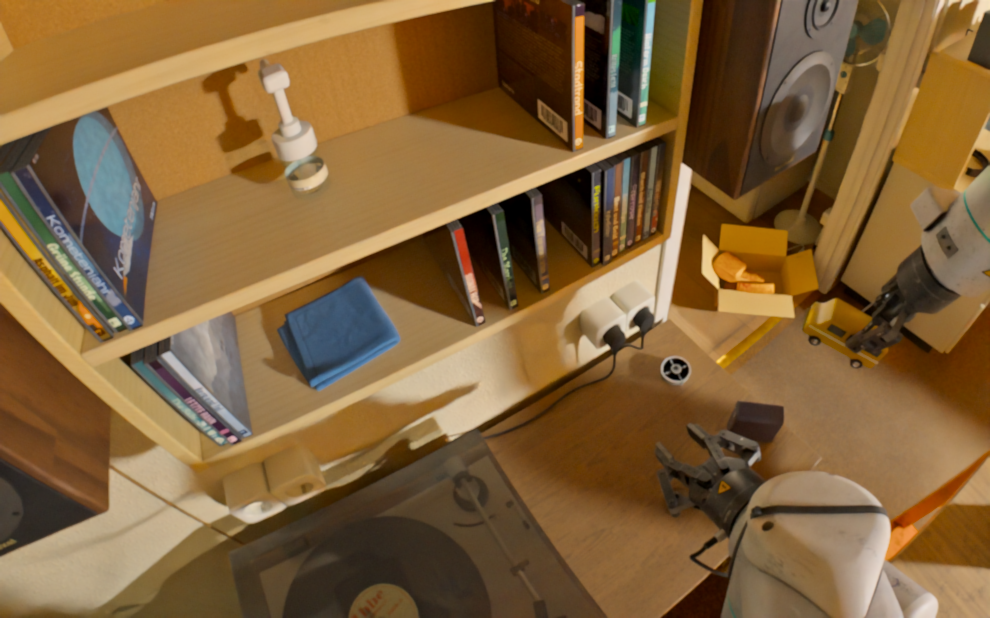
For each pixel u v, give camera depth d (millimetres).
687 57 427
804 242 2299
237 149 336
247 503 433
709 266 1950
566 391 842
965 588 586
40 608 290
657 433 784
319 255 282
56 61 171
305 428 514
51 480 139
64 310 183
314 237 294
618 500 678
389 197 336
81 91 149
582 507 664
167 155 295
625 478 711
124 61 171
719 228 2375
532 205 398
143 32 203
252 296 255
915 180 1609
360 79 388
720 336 1845
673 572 584
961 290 431
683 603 1039
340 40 360
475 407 740
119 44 189
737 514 419
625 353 923
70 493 148
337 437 560
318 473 515
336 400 340
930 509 991
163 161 294
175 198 305
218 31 202
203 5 240
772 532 244
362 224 310
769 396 1623
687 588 564
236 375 323
